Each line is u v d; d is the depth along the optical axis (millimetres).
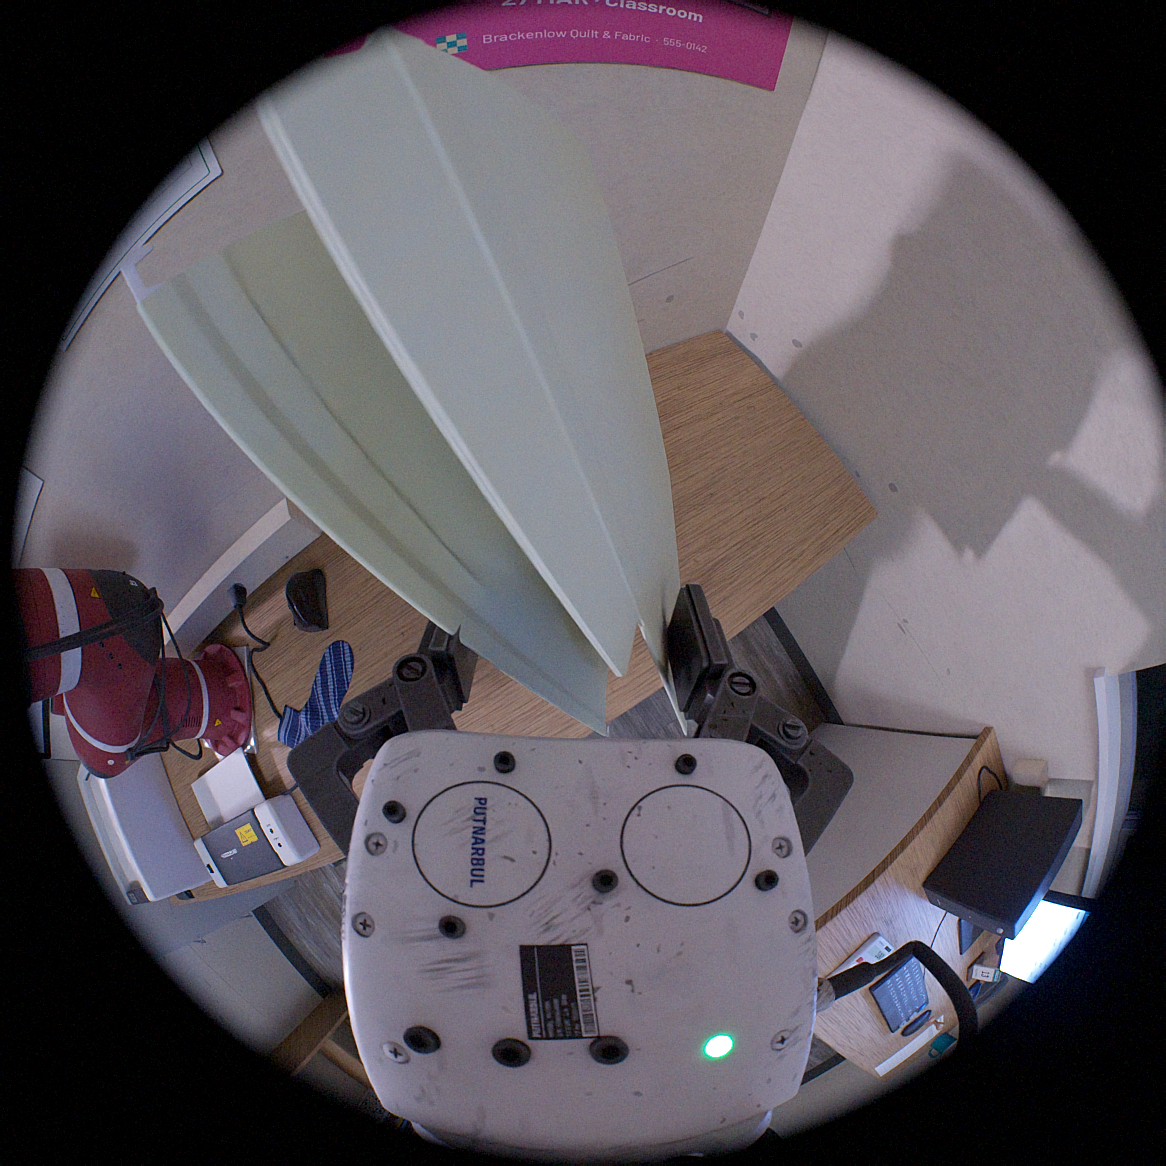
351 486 75
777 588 548
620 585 74
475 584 126
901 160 160
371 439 82
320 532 546
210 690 384
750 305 596
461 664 116
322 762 78
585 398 60
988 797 422
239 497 362
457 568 117
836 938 378
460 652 114
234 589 419
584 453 55
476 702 493
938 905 342
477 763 74
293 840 363
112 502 177
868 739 874
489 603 134
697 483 585
